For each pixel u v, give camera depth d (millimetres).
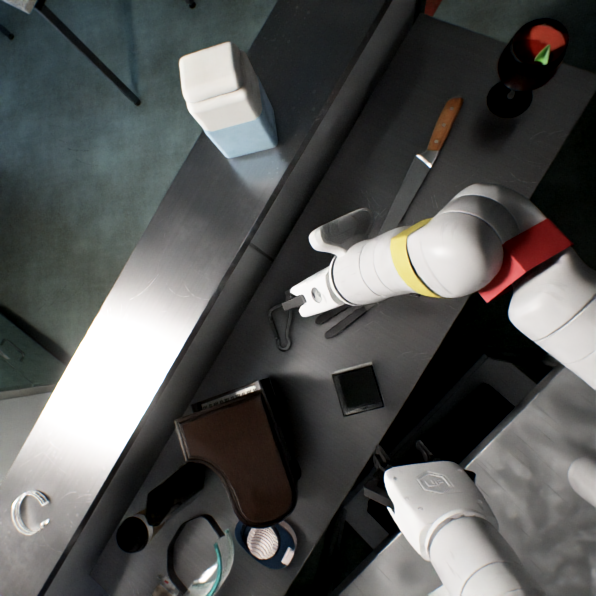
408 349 773
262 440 688
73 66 2340
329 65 624
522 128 759
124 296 674
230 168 648
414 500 436
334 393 799
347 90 758
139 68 2229
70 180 2273
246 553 812
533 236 304
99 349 676
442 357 1727
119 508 891
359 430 782
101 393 668
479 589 332
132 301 669
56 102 2347
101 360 673
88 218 2221
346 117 829
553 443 862
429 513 417
